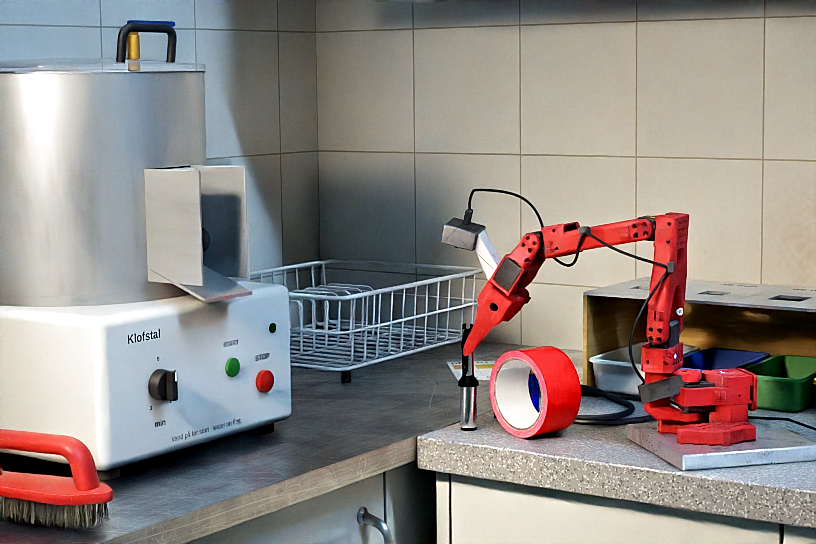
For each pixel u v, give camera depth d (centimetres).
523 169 247.0
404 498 193.5
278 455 178.5
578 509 180.5
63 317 166.8
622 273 239.2
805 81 219.6
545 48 242.4
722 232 229.2
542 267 247.1
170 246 172.9
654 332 174.5
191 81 179.4
